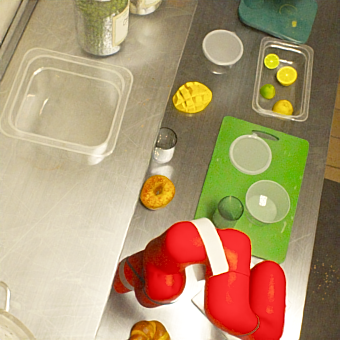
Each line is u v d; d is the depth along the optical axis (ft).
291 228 4.958
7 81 3.205
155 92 3.280
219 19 5.853
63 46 3.341
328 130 5.449
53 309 2.726
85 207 2.952
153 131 3.175
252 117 5.417
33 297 2.738
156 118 3.211
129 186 3.026
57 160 3.042
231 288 3.187
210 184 5.046
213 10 5.893
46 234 2.871
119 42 3.276
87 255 2.850
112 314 4.533
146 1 3.365
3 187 2.948
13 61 3.263
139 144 3.133
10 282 2.756
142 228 4.851
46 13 3.424
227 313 3.154
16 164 3.008
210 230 3.285
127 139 3.138
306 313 7.672
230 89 5.519
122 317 4.531
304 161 5.243
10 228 2.864
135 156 3.101
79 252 2.852
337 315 7.706
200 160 5.172
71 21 3.420
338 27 5.979
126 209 2.971
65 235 2.880
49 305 2.731
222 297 3.170
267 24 5.786
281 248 4.873
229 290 3.182
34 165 3.016
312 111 5.517
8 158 3.017
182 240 3.230
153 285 3.556
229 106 5.440
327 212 8.309
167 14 3.518
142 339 4.374
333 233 8.189
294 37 5.755
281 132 5.343
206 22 5.820
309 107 5.533
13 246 2.829
